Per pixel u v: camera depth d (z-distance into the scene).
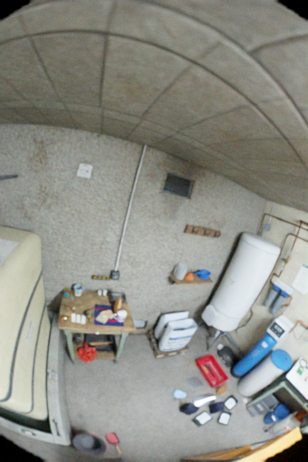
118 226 1.374
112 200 1.281
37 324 0.830
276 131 0.356
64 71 0.269
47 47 0.136
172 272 1.722
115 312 1.292
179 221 1.556
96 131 1.013
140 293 1.699
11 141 0.816
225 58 0.168
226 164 1.046
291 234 1.473
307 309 1.068
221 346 1.910
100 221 1.307
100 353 1.355
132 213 1.373
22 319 0.576
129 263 1.527
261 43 0.084
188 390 1.175
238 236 1.908
